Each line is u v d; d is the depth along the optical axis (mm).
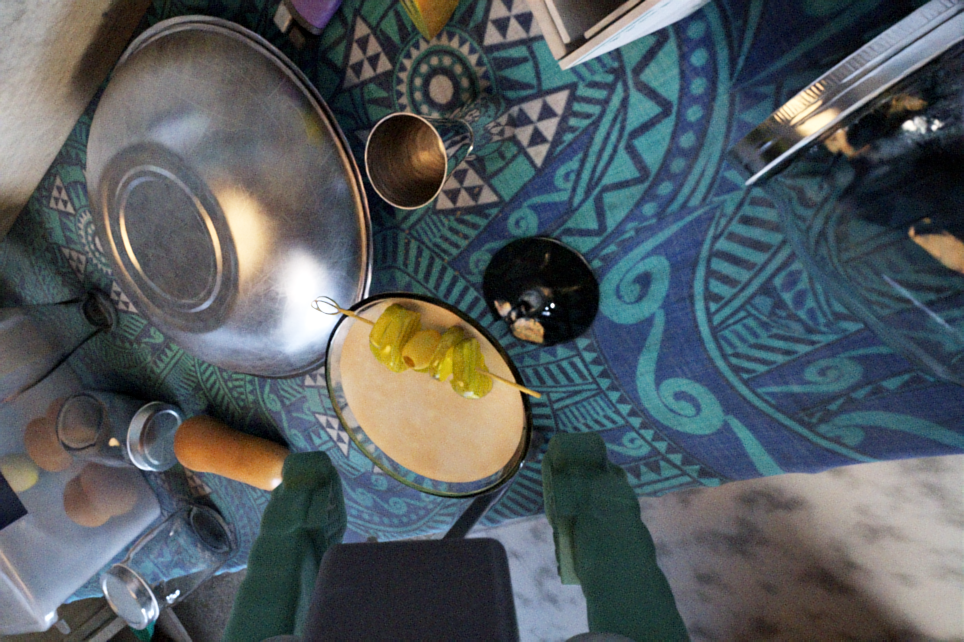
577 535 182
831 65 327
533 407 491
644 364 430
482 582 109
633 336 427
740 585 595
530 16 384
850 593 549
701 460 436
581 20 249
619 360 439
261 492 747
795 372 384
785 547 559
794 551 556
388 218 495
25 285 856
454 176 451
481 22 401
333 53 465
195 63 461
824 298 362
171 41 481
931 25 264
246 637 161
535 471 515
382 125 368
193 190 473
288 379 638
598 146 392
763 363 391
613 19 230
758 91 342
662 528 614
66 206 728
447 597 107
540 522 692
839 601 556
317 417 637
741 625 612
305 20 444
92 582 1165
